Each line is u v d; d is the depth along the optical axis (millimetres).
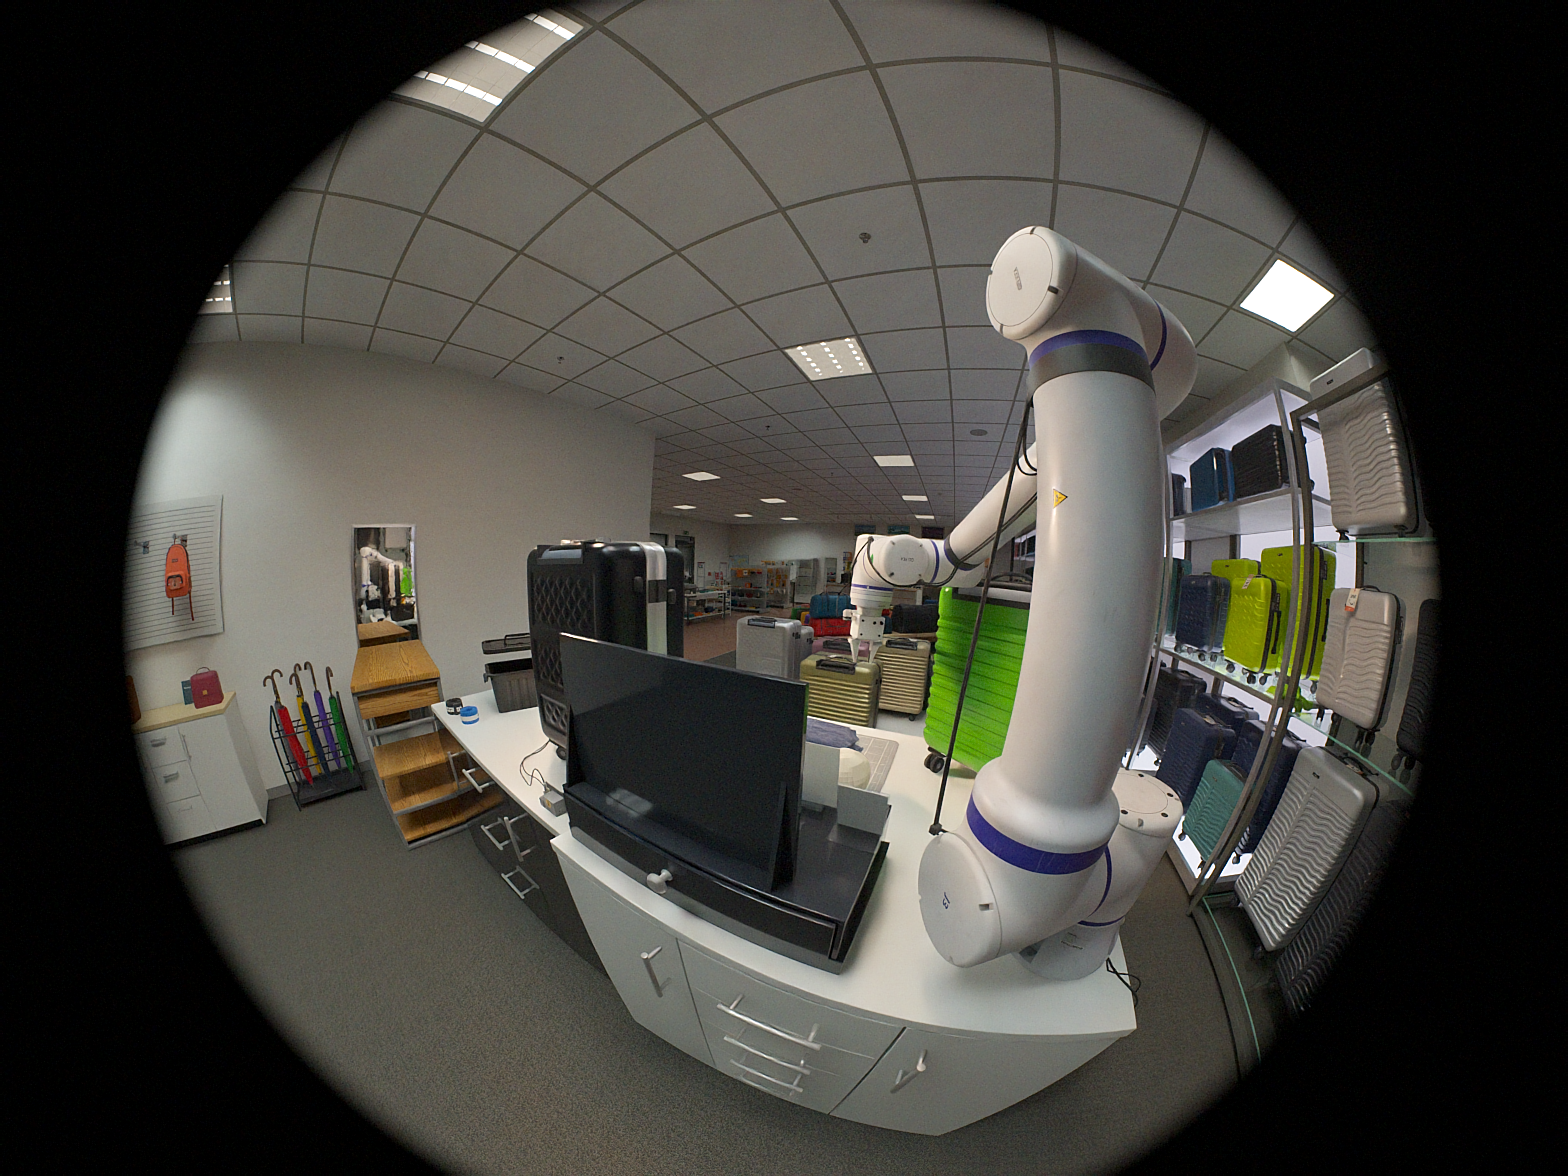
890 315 1821
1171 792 283
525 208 733
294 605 1098
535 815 728
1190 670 1948
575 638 535
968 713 792
